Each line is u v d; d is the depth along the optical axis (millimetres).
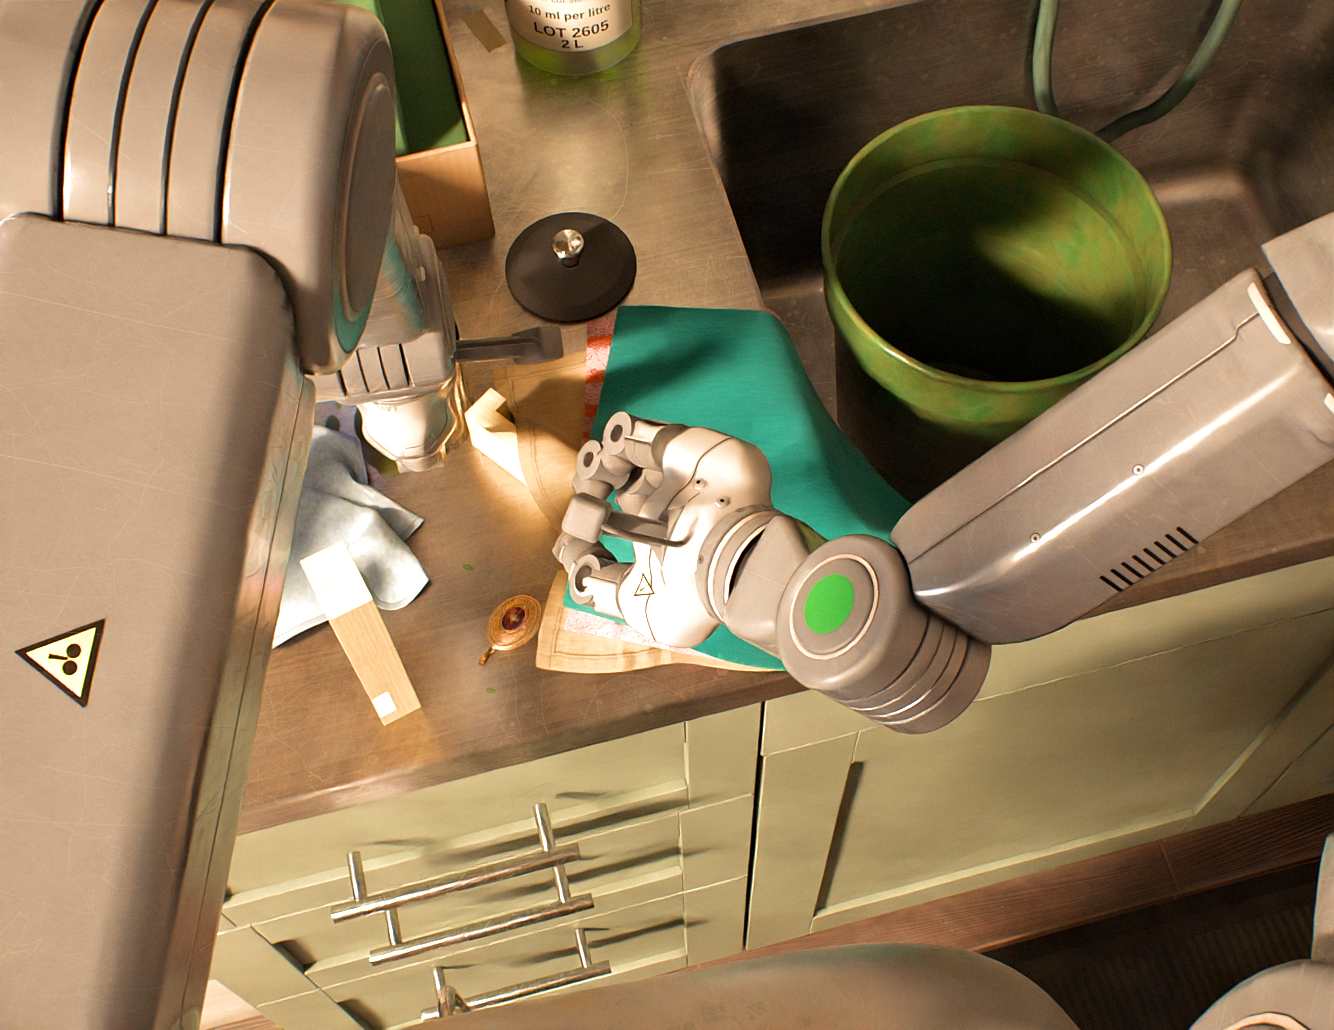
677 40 1211
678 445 764
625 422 804
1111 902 1798
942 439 1166
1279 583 1071
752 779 1151
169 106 367
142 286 366
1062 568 605
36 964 330
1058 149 1188
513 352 851
